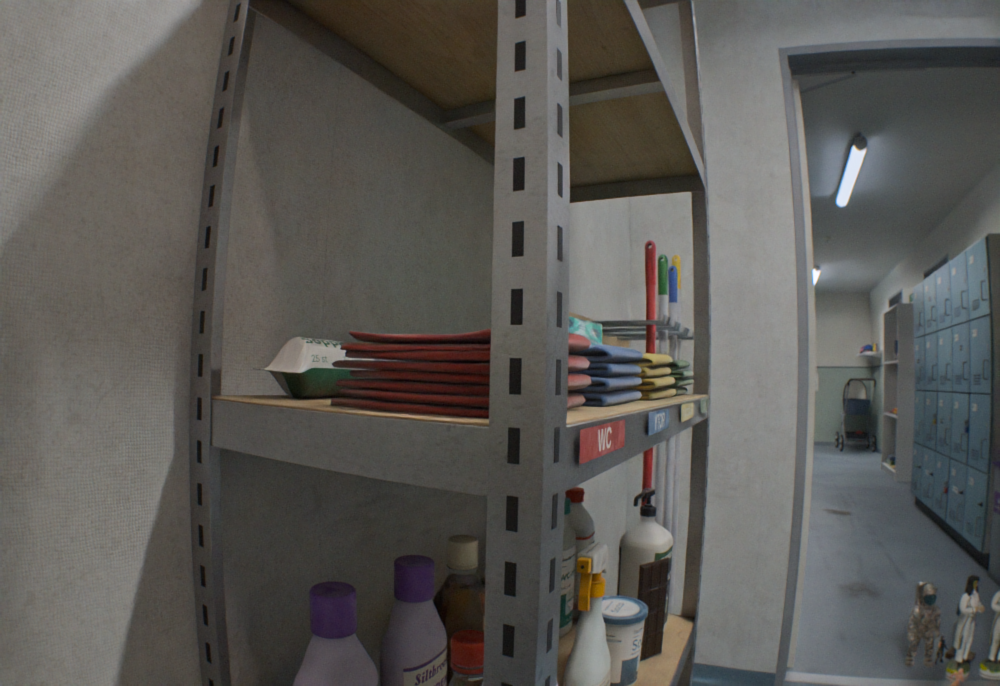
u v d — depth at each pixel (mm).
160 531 475
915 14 1508
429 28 667
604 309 1718
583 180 1229
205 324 500
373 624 754
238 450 470
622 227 1924
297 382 533
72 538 394
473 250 1009
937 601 2148
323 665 503
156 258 477
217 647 481
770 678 1677
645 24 634
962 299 2948
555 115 347
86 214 410
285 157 619
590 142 1018
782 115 1760
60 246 390
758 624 1720
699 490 1115
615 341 1764
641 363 784
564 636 1031
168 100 476
